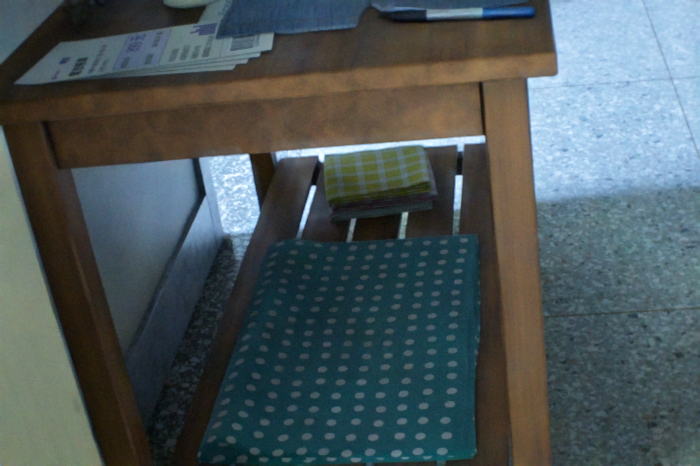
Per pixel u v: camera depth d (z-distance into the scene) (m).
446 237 1.637
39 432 0.902
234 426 1.289
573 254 2.020
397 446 1.252
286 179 1.878
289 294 1.539
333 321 1.486
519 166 0.987
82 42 1.085
